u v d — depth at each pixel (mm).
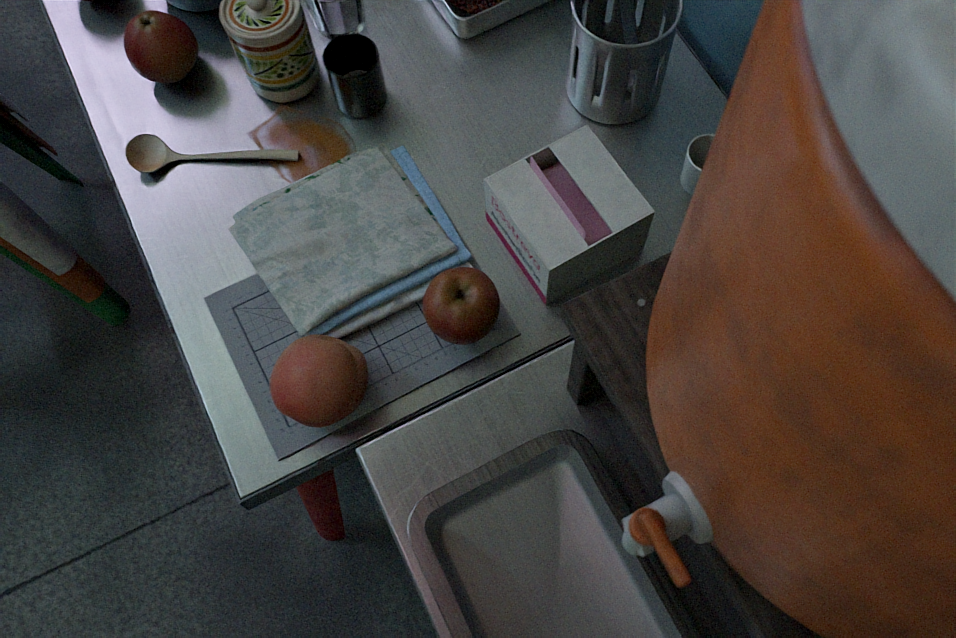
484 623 622
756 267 290
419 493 664
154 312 1604
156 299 1615
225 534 1440
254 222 818
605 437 681
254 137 869
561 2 942
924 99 185
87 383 1548
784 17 256
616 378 553
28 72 1828
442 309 722
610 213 754
